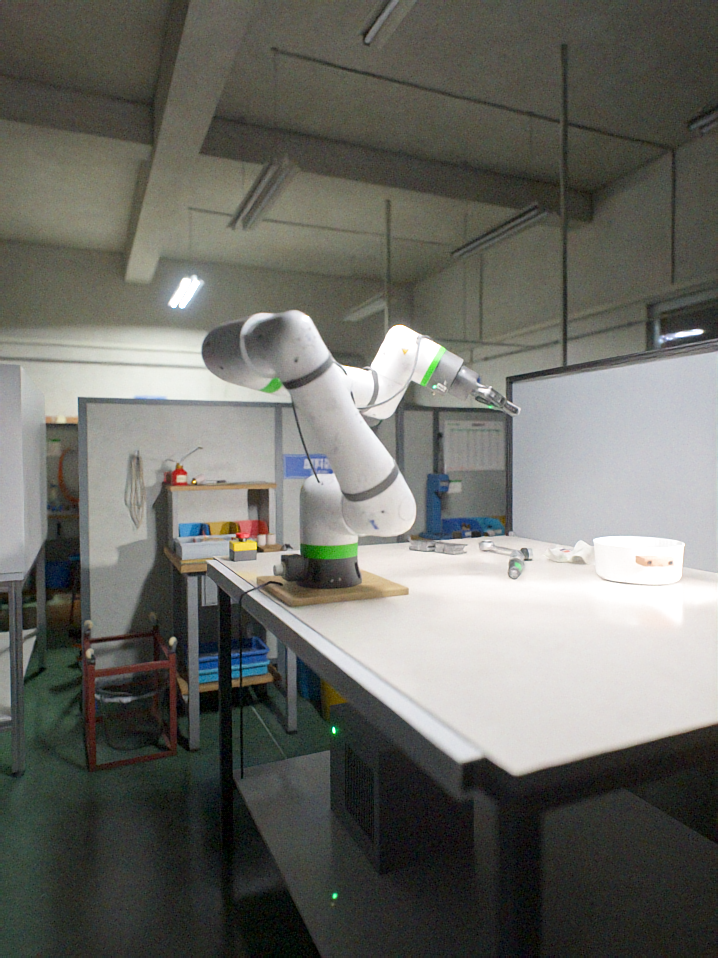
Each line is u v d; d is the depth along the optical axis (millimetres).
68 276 7969
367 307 7857
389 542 3661
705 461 1698
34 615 4956
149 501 3144
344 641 1085
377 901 1434
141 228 6246
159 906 1750
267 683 3451
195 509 3231
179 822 2150
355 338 9496
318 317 9263
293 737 2790
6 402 2409
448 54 4168
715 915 1384
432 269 9033
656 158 5660
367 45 2806
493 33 3962
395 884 1490
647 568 1513
